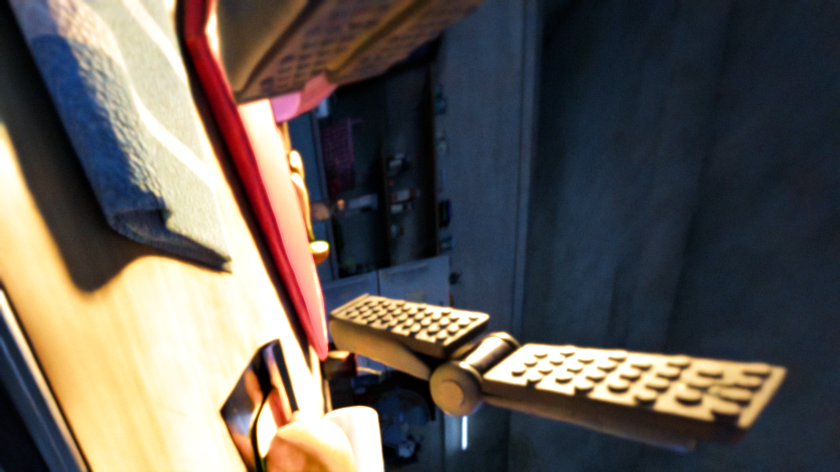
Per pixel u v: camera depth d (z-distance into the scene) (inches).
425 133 69.27
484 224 75.83
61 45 3.07
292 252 13.63
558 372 2.26
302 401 17.08
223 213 8.52
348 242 81.52
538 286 143.41
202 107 7.90
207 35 6.97
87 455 3.50
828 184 52.41
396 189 75.56
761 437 67.85
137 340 4.52
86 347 3.64
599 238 105.20
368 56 2.36
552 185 124.50
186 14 7.21
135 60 4.87
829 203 52.69
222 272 7.97
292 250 13.61
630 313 86.27
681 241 78.03
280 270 13.92
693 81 66.40
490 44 63.17
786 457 63.90
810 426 59.57
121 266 4.36
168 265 5.54
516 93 65.63
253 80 2.12
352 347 3.85
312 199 63.49
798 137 55.08
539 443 159.51
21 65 3.17
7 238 2.88
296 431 8.08
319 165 60.60
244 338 9.04
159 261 5.28
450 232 77.49
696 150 70.85
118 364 4.11
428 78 62.29
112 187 3.62
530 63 63.43
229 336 7.95
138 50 4.98
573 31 102.06
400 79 67.43
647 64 71.04
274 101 12.20
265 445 9.24
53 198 3.40
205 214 6.66
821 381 57.19
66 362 3.36
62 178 3.54
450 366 2.74
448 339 2.74
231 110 8.22
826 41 49.37
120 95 3.54
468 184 73.17
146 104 5.02
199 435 5.94
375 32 2.16
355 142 73.02
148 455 4.48
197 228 6.20
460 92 66.89
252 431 8.71
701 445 81.05
